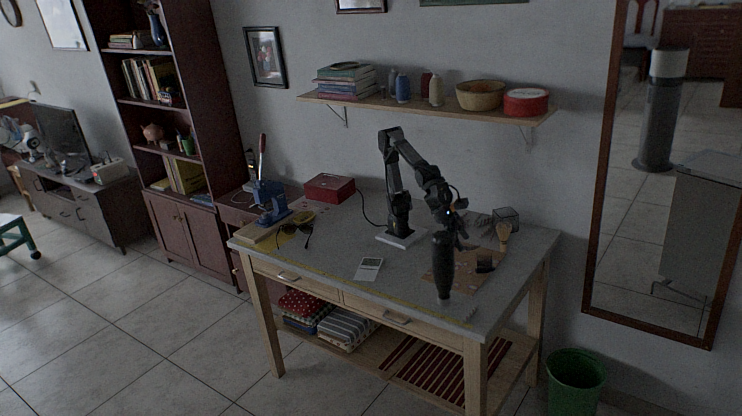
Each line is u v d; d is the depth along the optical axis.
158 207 3.311
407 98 1.966
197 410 2.374
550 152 1.863
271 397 2.399
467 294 1.667
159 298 3.227
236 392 2.450
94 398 2.508
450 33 1.901
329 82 2.114
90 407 2.457
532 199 1.990
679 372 1.927
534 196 1.979
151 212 3.388
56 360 2.791
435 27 1.927
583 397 1.958
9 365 2.793
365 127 2.351
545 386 2.296
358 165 2.483
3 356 2.867
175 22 2.478
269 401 2.379
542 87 1.780
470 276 1.751
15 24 4.060
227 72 2.783
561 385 1.961
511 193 2.035
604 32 1.590
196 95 2.652
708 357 1.833
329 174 2.503
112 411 2.420
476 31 1.837
